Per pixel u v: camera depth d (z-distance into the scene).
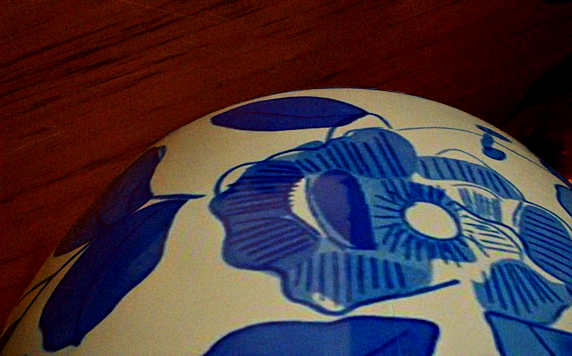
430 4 0.323
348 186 0.109
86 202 0.319
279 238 0.103
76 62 0.289
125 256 0.109
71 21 0.281
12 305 0.331
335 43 0.318
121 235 0.113
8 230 0.314
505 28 0.340
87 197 0.318
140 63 0.297
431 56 0.335
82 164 0.310
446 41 0.334
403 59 0.331
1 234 0.314
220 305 0.097
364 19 0.317
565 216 0.114
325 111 0.126
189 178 0.117
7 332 0.116
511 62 0.349
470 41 0.337
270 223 0.105
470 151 0.120
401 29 0.324
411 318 0.093
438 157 0.116
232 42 0.304
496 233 0.105
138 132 0.311
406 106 0.130
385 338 0.091
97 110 0.301
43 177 0.307
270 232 0.104
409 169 0.113
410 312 0.094
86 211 0.130
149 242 0.109
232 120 0.129
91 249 0.115
